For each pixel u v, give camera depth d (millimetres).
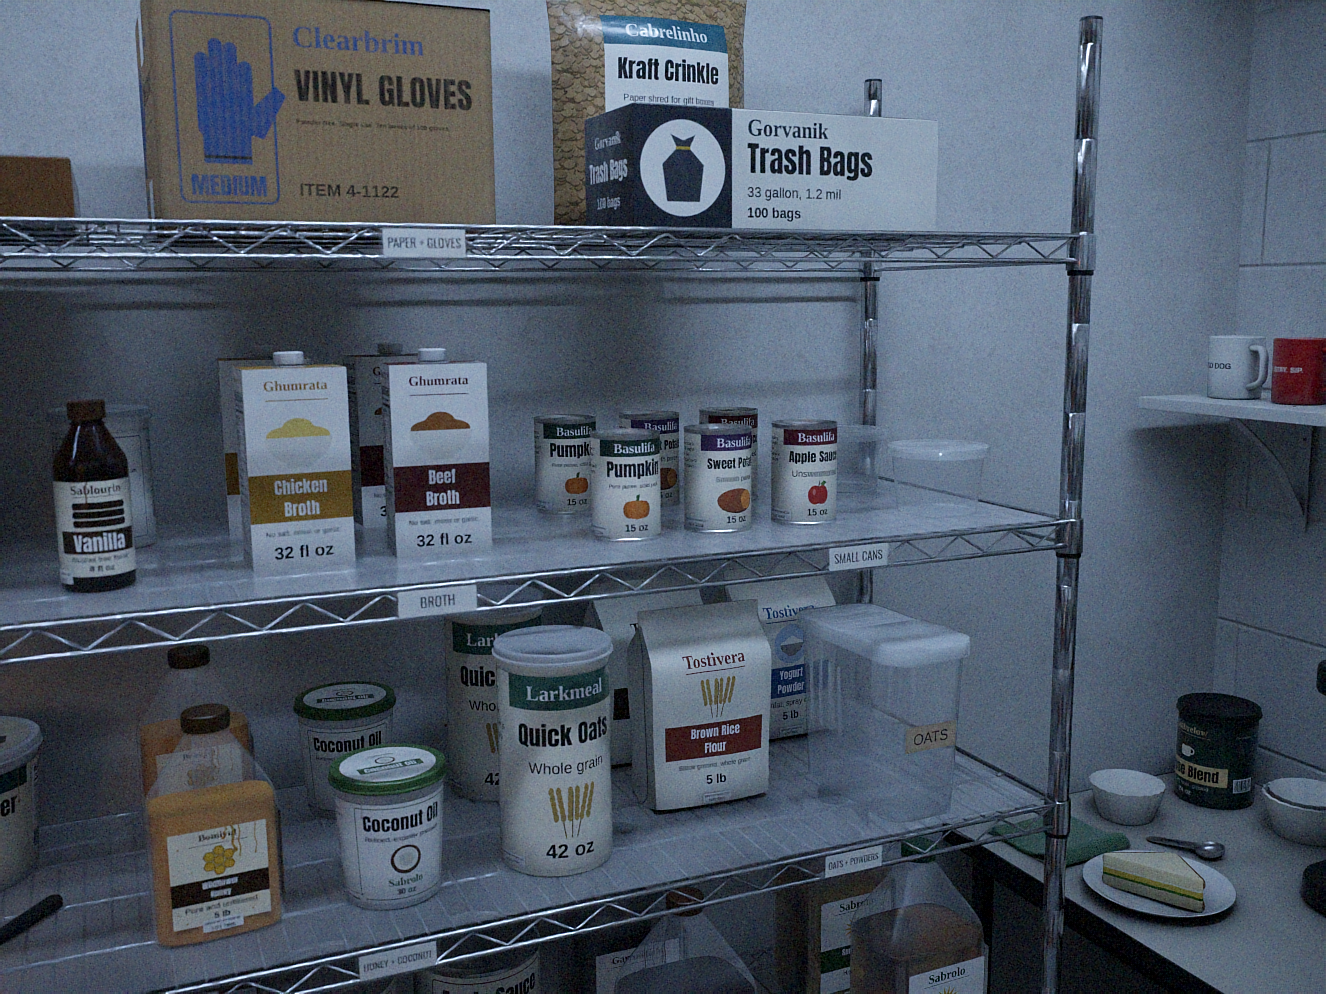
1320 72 1966
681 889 1448
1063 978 2195
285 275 1509
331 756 1440
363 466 1421
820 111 1769
